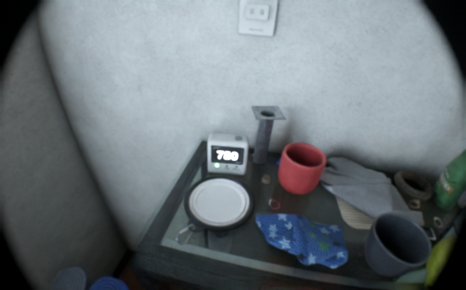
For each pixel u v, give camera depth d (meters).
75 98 0.601
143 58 0.486
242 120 0.525
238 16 0.395
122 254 1.104
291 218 0.355
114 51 0.490
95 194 0.849
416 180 0.458
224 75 0.470
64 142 0.662
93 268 0.877
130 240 1.073
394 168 0.506
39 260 0.593
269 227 0.340
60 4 0.440
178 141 0.609
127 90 0.547
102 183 0.824
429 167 0.480
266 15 0.370
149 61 0.487
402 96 0.407
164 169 0.691
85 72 0.541
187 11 0.408
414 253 0.274
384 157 0.496
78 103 0.610
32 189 0.563
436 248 0.267
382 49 0.369
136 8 0.422
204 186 0.413
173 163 0.666
